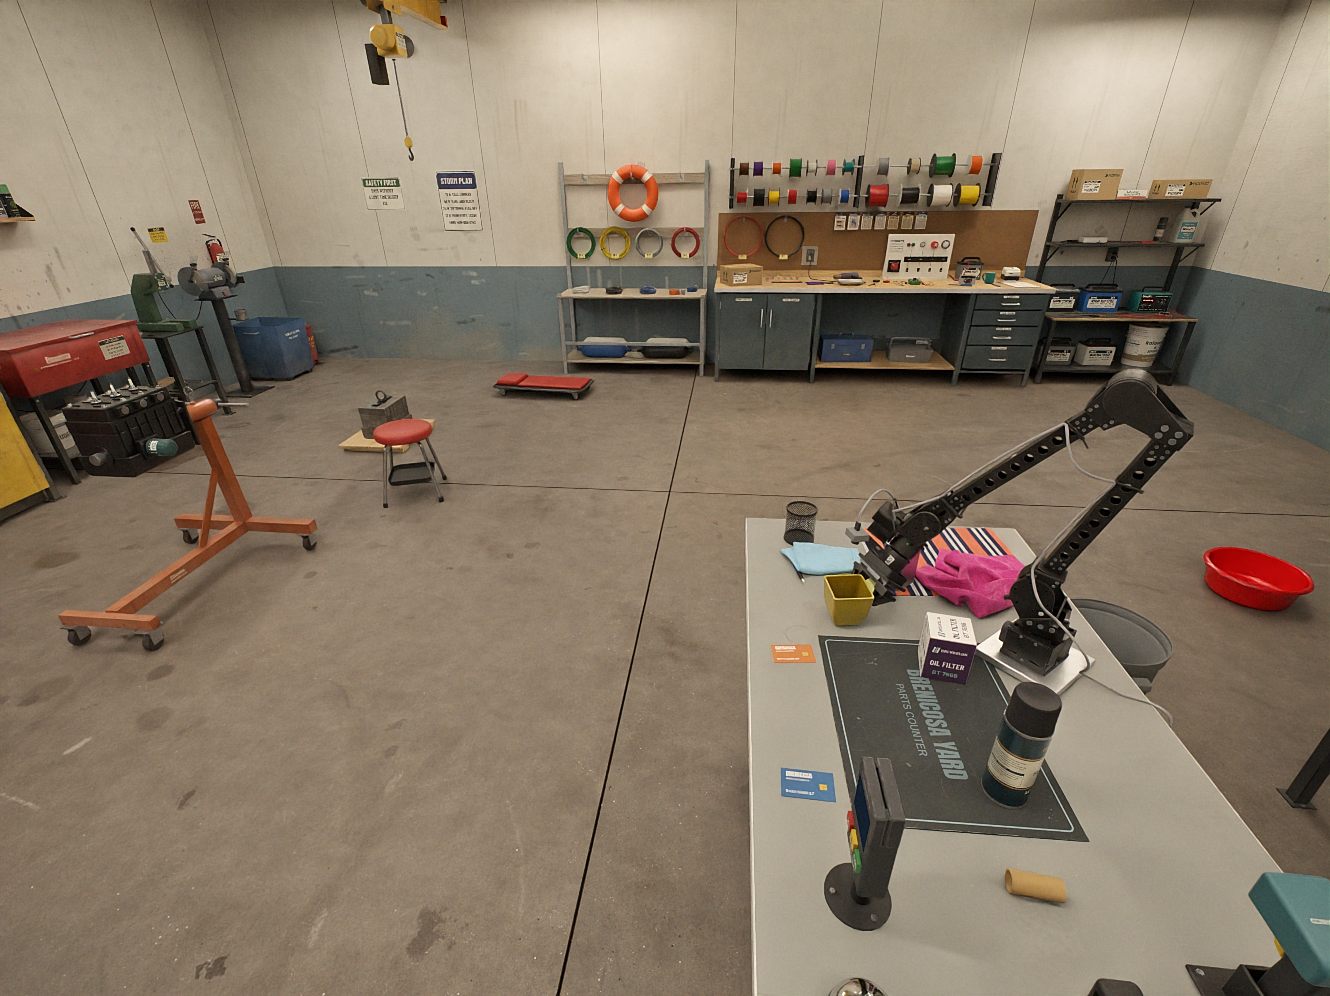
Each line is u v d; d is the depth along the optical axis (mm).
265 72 5915
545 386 5699
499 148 5997
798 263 6161
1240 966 714
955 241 5918
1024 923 814
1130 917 819
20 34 4333
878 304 6274
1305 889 665
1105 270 5908
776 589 1480
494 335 6865
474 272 6569
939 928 810
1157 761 1034
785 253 6132
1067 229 5789
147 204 5313
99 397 2661
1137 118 5345
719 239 6143
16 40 4310
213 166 5964
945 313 6182
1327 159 4512
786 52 5400
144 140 5264
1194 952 781
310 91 5948
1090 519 1075
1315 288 4566
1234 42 5045
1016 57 5243
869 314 6329
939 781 1003
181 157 5618
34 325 4487
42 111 4488
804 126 5639
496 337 6873
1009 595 1187
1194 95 5230
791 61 5426
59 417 4228
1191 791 984
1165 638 2048
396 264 6624
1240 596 2840
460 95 5825
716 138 5759
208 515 3165
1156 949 785
